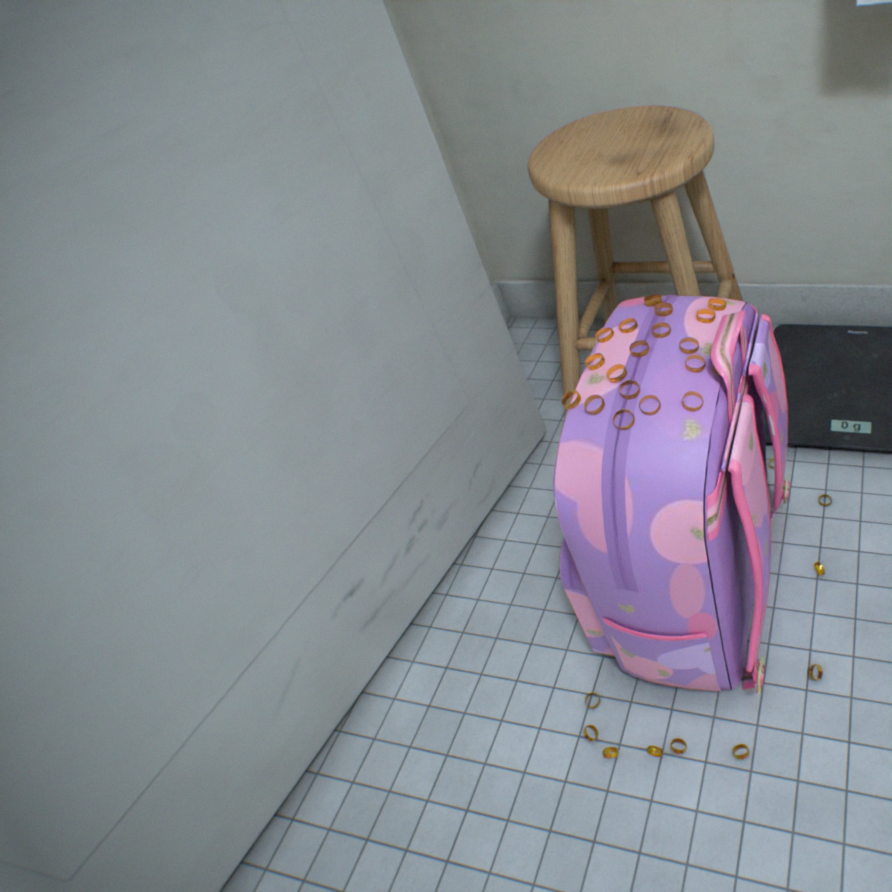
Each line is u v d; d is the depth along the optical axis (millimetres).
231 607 705
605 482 599
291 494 744
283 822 813
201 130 591
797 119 1055
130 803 648
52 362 526
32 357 514
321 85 686
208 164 601
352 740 871
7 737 546
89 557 575
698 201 1049
